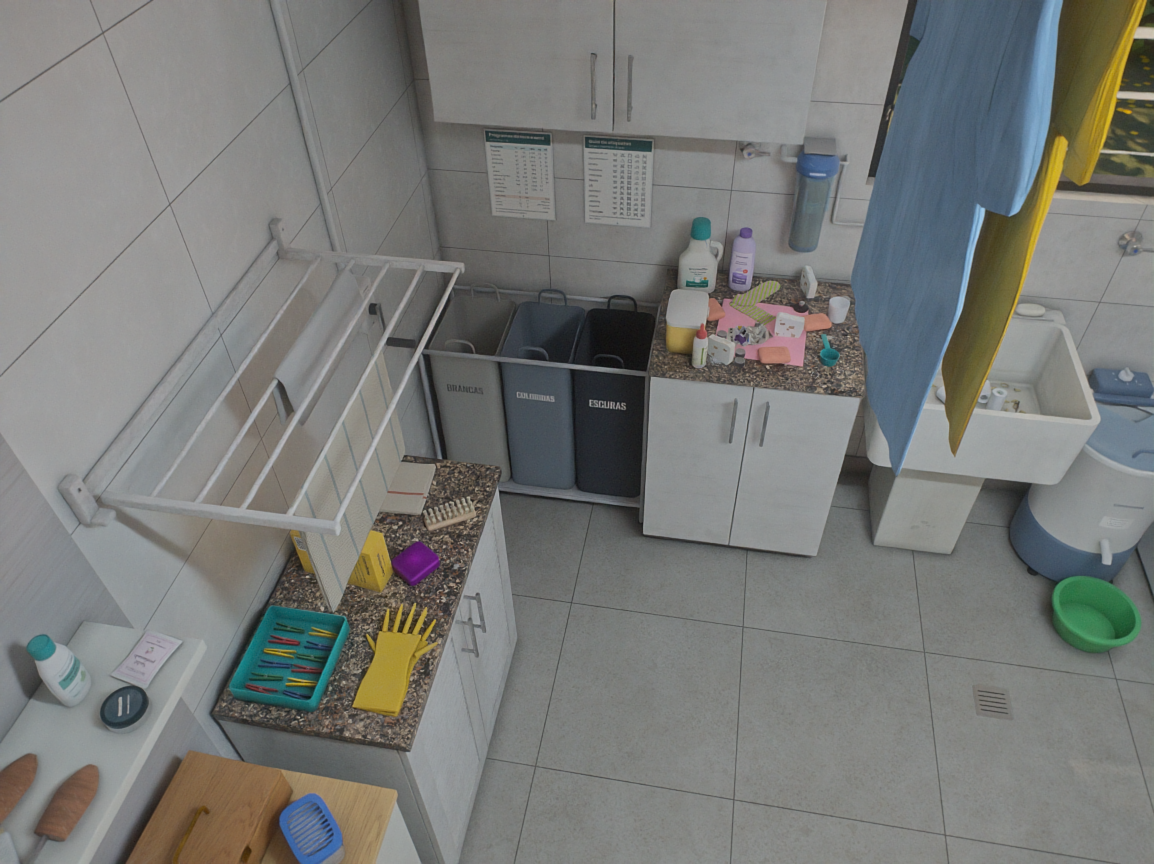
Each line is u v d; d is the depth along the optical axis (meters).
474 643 2.182
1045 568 3.061
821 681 2.836
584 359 3.092
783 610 3.033
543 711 2.781
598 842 2.490
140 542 1.589
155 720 1.325
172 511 1.409
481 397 3.031
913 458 2.658
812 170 2.499
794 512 2.933
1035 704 2.763
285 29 1.862
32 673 1.357
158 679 1.375
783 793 2.579
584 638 2.969
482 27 2.200
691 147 2.662
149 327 1.547
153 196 1.518
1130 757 2.634
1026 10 0.778
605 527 3.313
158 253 1.549
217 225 1.719
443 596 2.075
